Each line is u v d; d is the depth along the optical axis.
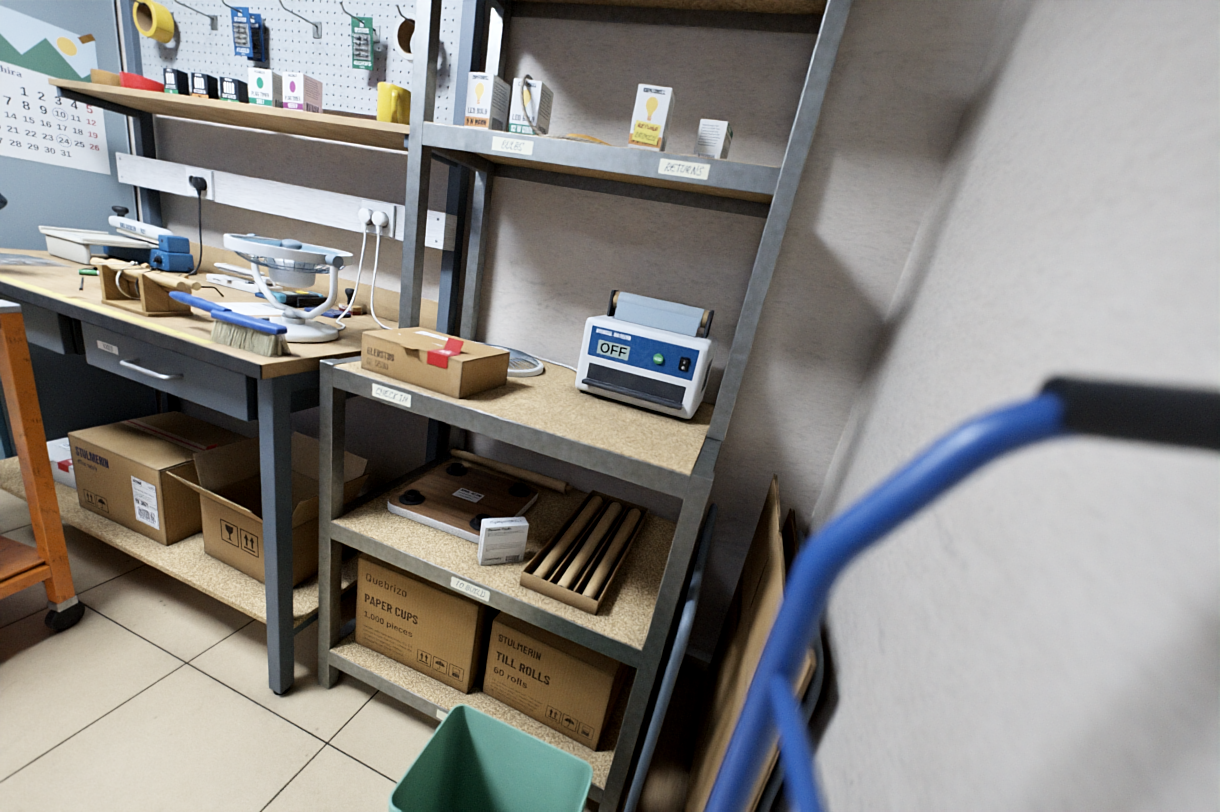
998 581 0.442
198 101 1.241
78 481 1.359
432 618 1.099
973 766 0.405
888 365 0.966
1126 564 0.319
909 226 1.025
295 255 0.965
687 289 1.205
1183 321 0.329
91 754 0.985
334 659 1.174
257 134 1.520
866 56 0.980
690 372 0.993
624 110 1.153
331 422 0.986
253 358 0.896
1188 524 0.286
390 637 1.161
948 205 0.884
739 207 1.101
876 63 0.977
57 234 1.404
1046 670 0.359
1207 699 0.251
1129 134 0.441
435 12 0.948
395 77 1.284
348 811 0.975
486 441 1.517
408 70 1.268
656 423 0.983
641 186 1.160
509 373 1.108
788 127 1.053
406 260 1.089
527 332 1.379
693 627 1.434
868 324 1.094
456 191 1.281
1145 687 0.284
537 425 0.840
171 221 1.736
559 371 1.257
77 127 1.562
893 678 0.582
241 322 0.922
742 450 1.258
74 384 1.732
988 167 0.748
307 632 1.364
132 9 1.501
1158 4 0.453
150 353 1.038
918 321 0.864
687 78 1.094
